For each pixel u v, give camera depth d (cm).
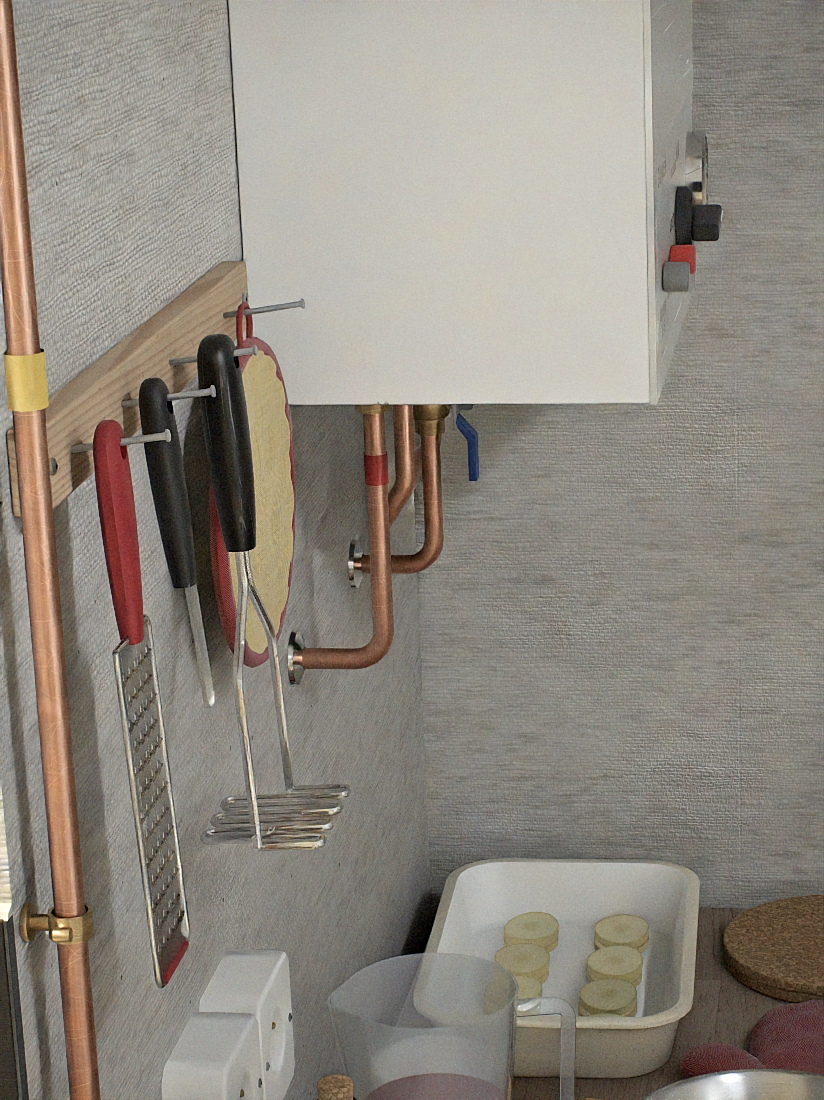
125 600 124.7
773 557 224.9
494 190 161.3
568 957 222.1
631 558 226.8
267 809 149.8
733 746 230.1
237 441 141.1
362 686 205.3
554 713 231.7
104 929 135.8
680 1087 182.2
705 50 214.3
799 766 229.6
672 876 226.3
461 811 235.6
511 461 226.1
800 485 222.9
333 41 160.3
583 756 232.4
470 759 234.1
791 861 232.1
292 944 180.6
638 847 233.9
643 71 158.1
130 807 140.5
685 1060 200.5
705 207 179.9
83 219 131.6
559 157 160.2
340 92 161.1
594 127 159.4
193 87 152.9
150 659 129.1
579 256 161.6
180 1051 149.2
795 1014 206.7
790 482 222.9
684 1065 200.0
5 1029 121.7
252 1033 152.6
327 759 192.0
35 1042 124.6
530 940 222.8
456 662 231.8
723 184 217.0
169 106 147.7
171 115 148.1
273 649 149.6
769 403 221.4
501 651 230.9
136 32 141.0
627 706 230.5
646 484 224.9
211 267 157.3
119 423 132.2
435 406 195.4
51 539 117.0
